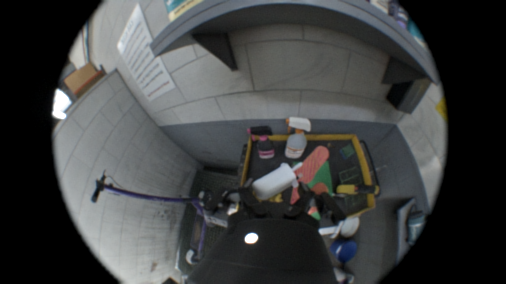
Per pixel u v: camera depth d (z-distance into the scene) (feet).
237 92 1.400
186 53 0.918
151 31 0.485
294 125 1.129
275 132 1.984
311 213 1.007
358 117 1.201
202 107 1.725
